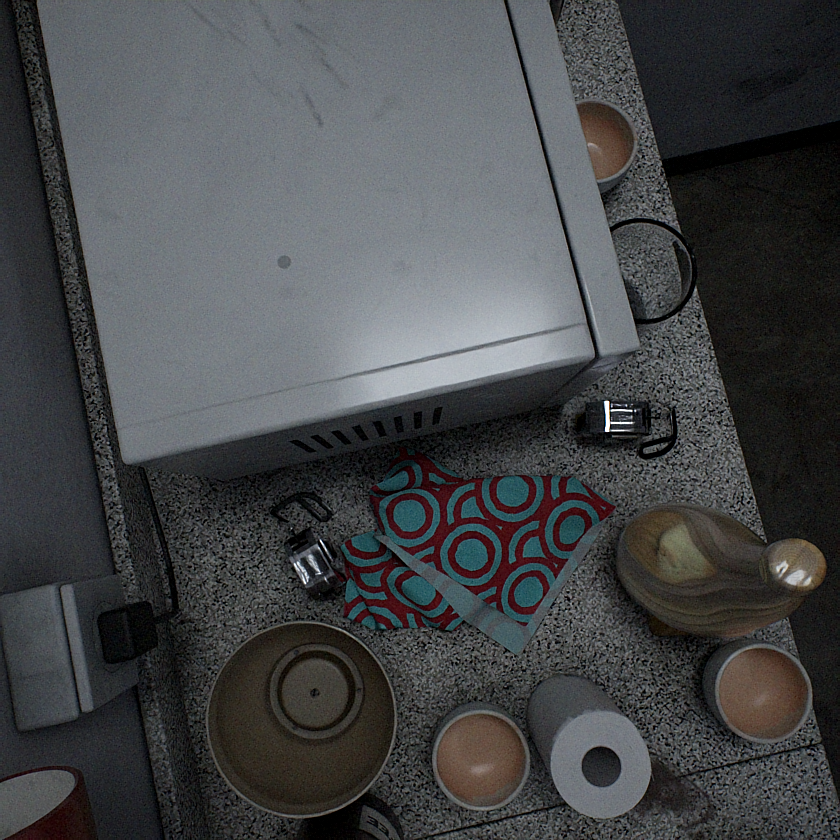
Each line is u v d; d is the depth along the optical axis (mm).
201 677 748
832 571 1643
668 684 746
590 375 589
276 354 509
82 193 521
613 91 814
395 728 639
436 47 532
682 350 782
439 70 530
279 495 767
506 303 512
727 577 532
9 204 654
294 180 522
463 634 752
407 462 757
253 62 532
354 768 683
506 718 678
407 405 524
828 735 1605
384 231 518
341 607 755
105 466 701
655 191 801
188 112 528
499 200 520
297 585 757
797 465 1668
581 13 823
